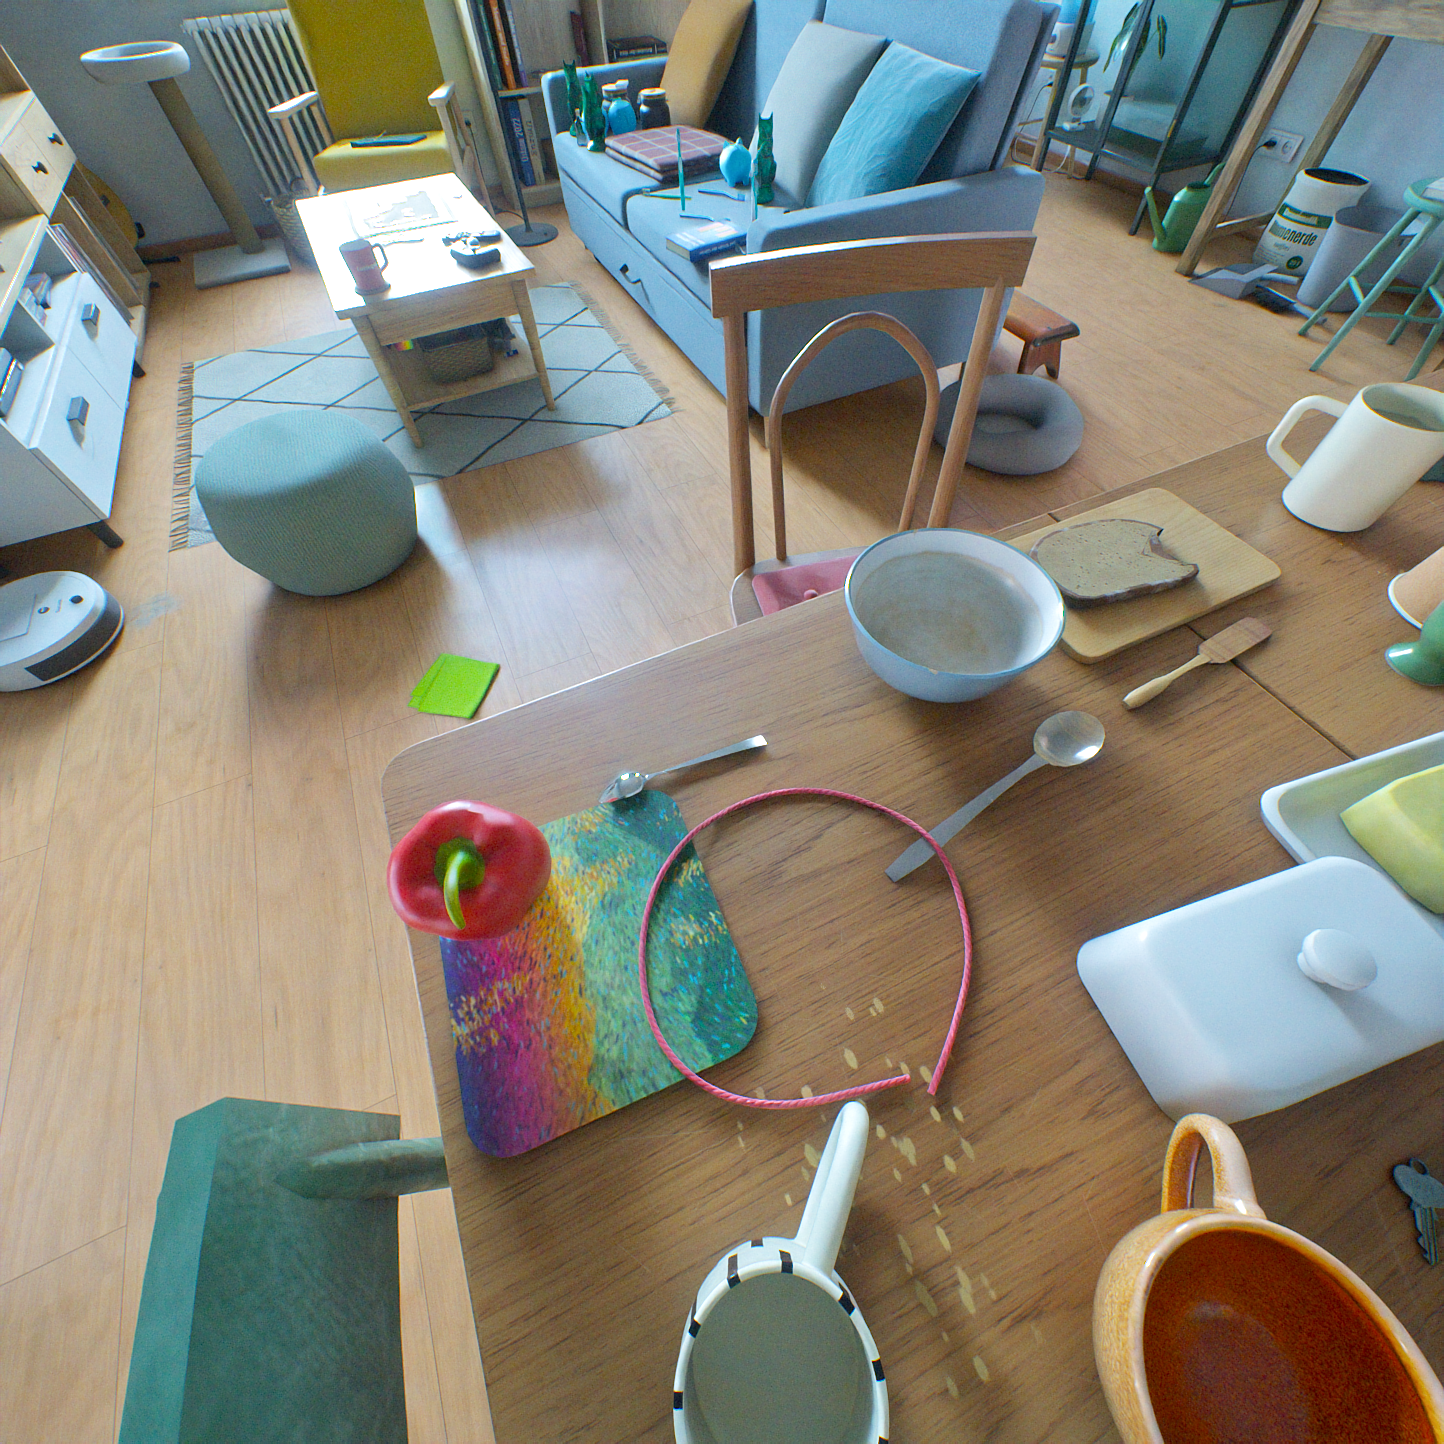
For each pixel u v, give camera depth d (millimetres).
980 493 1819
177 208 2943
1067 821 413
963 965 364
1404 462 506
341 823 1266
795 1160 313
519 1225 301
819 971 364
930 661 477
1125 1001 328
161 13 2537
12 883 1211
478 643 1536
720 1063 338
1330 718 454
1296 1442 240
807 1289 282
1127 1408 218
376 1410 282
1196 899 382
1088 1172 307
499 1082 332
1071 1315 278
